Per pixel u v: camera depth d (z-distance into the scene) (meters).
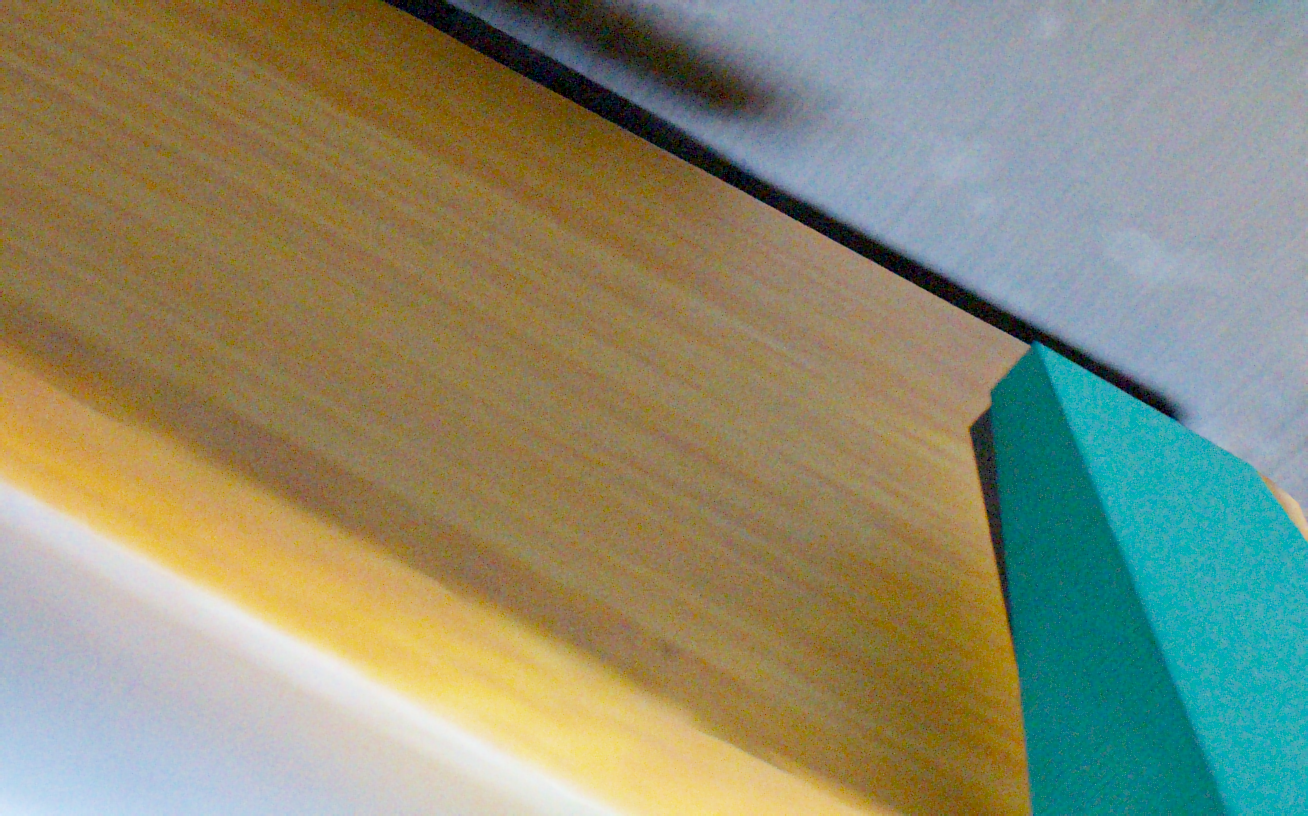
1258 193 0.103
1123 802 0.069
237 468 0.077
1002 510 0.086
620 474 0.086
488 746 0.081
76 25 0.095
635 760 0.079
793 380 0.097
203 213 0.088
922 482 0.095
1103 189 0.105
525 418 0.086
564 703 0.078
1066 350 0.112
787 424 0.094
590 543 0.082
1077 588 0.078
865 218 0.111
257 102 0.096
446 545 0.078
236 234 0.088
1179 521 0.083
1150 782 0.068
